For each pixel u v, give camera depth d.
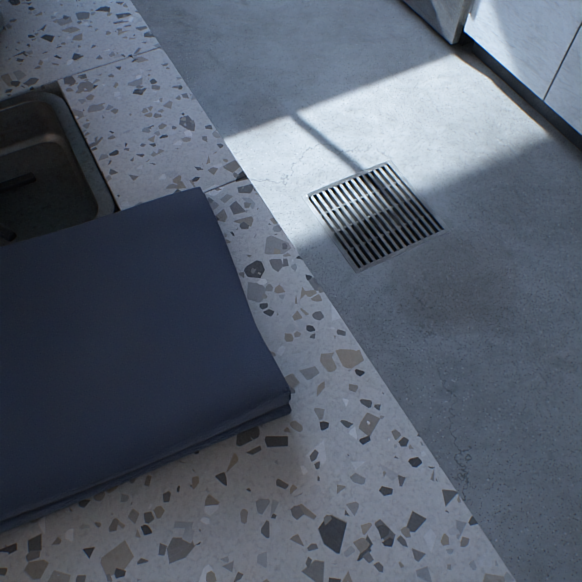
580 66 1.490
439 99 1.805
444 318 1.394
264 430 0.337
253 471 0.325
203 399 0.322
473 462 1.213
